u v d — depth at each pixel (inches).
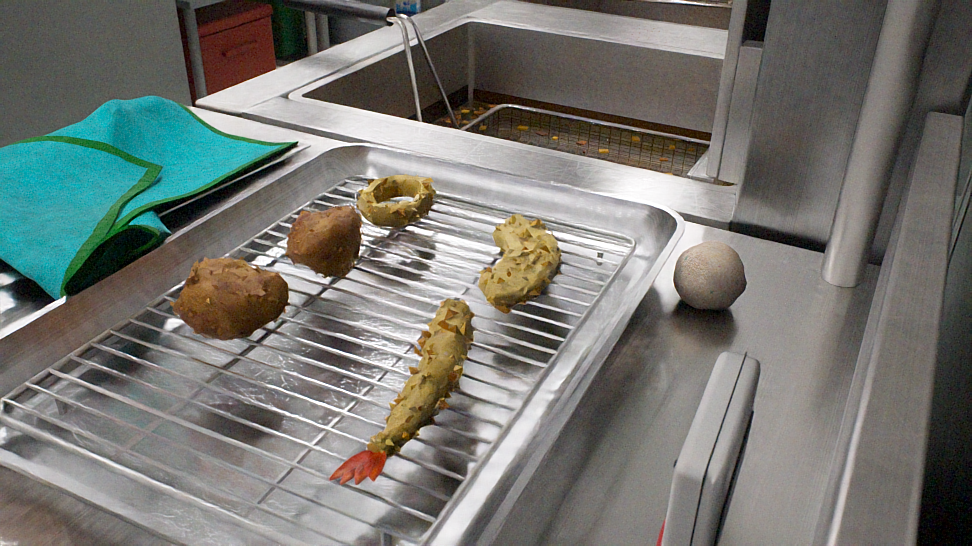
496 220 22.06
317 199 21.68
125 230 17.22
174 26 86.25
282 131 27.54
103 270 17.35
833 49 19.40
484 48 41.02
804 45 19.66
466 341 15.50
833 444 15.02
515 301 17.35
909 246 13.12
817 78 19.84
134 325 17.51
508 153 26.29
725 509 11.29
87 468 14.08
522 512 13.50
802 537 13.16
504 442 14.82
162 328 16.51
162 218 22.07
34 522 13.13
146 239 18.90
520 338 17.56
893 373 10.29
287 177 21.78
